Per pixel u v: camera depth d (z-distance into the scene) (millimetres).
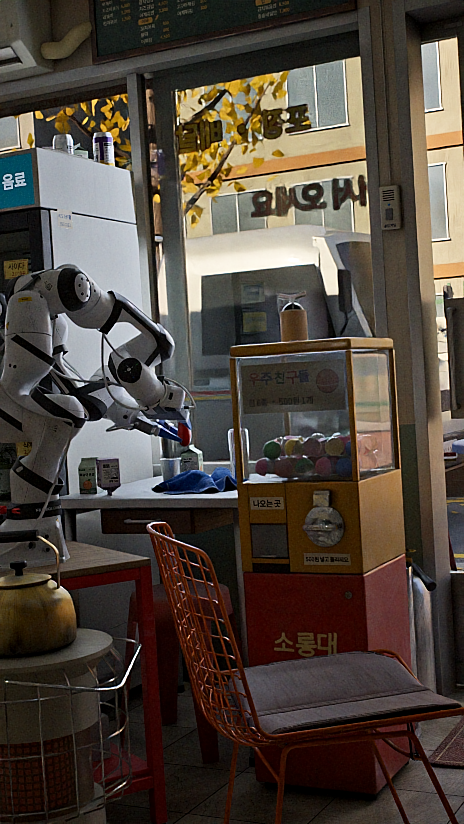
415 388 3524
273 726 1837
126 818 2746
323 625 2772
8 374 2665
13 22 3879
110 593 3674
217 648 3891
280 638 2825
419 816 2648
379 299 3559
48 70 4032
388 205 3500
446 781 2860
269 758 2859
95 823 2148
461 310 3612
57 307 2762
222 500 3023
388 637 2857
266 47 3757
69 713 2101
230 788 2146
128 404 3354
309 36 3664
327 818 2669
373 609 2770
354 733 2752
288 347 2771
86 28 3933
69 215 3551
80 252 3598
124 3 3890
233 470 3428
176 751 3221
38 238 3430
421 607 3392
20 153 3441
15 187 3456
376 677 2092
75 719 2111
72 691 2107
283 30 3650
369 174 3550
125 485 3573
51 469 2668
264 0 3660
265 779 2868
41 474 2652
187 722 3489
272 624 2833
